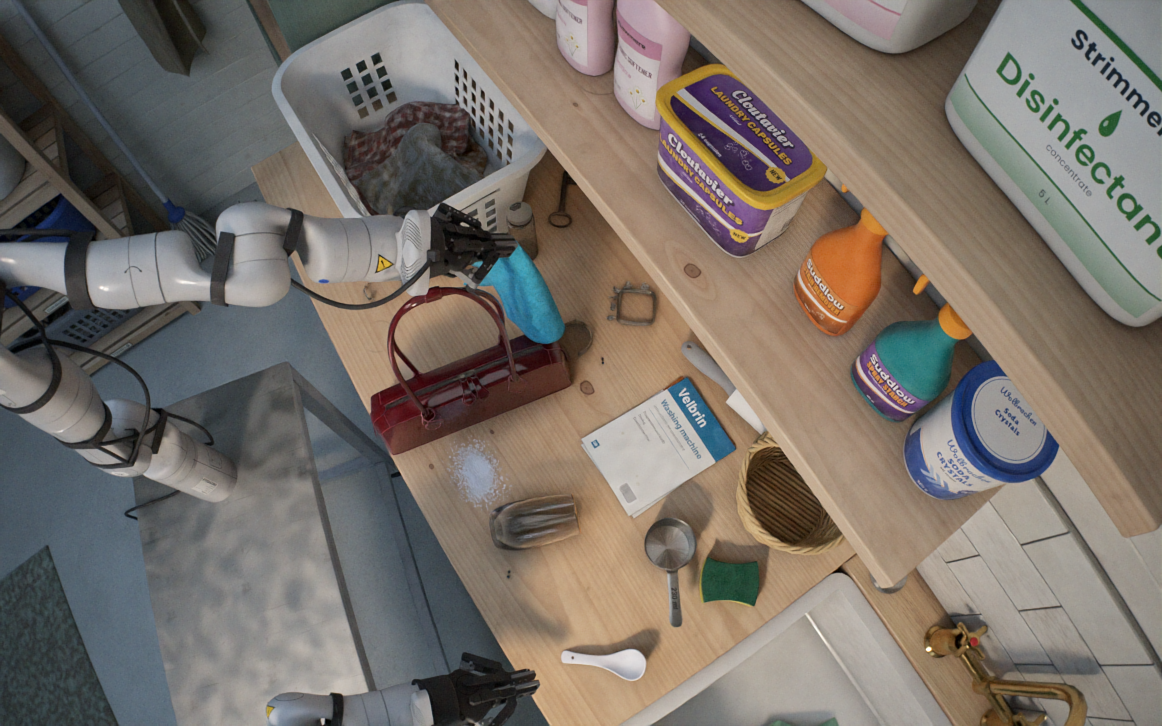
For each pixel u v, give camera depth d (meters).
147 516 1.101
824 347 0.673
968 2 0.362
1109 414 0.289
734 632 0.977
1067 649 0.718
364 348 1.157
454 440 1.095
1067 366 0.299
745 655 0.982
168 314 2.134
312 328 2.192
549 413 1.111
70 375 0.649
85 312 1.928
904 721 1.033
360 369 1.142
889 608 0.992
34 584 1.841
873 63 0.374
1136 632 0.591
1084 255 0.300
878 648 0.987
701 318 0.686
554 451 1.087
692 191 0.691
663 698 0.960
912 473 0.612
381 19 1.165
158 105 1.896
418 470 1.076
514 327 1.169
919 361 0.547
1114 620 0.614
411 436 1.047
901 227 0.345
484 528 1.041
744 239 0.672
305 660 1.015
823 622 1.164
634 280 1.201
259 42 1.949
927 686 0.951
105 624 1.812
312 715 0.729
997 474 0.491
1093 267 0.297
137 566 1.886
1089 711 0.718
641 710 0.940
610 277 1.204
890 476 0.621
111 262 0.531
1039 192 0.309
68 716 1.684
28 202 1.441
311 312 2.215
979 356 0.672
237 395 1.189
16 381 0.555
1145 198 0.250
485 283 0.970
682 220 0.730
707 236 0.722
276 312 2.217
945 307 0.494
